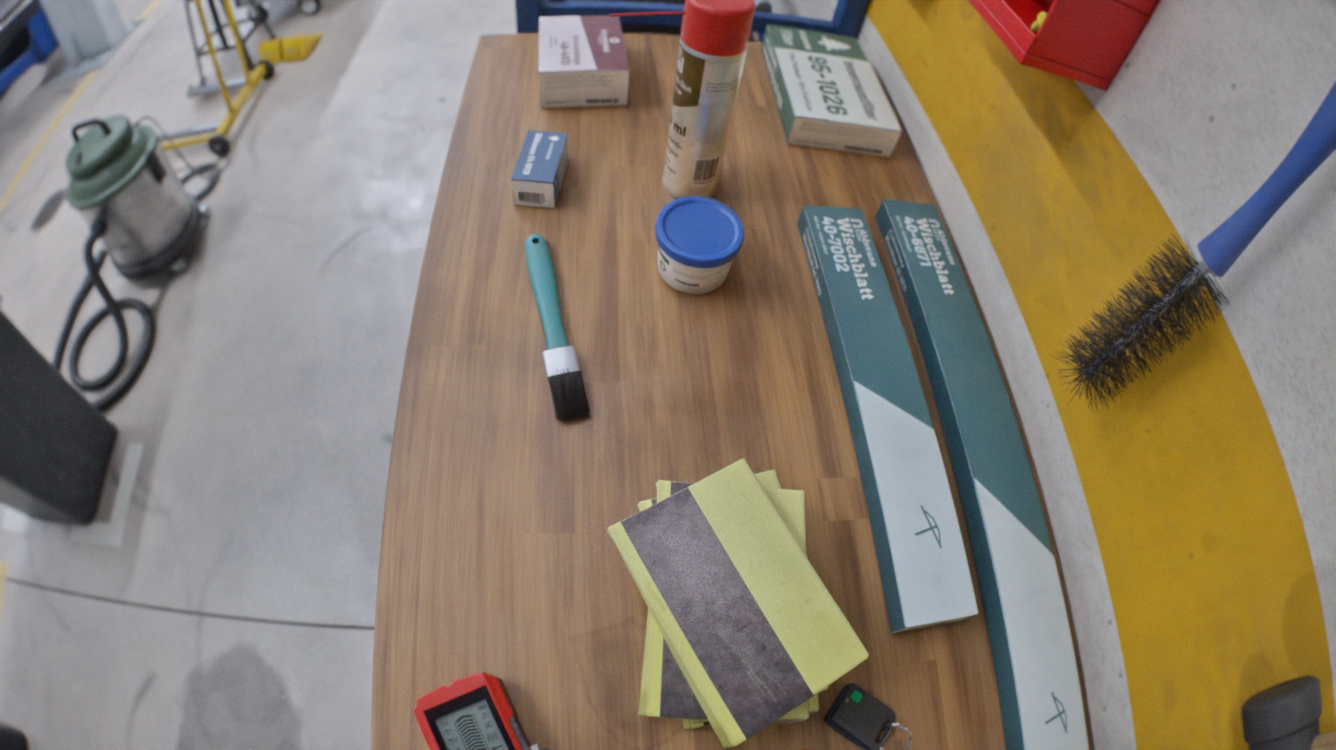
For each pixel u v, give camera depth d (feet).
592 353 1.842
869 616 1.537
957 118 2.159
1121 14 1.119
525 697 1.371
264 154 6.267
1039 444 1.806
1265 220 0.804
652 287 1.981
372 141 6.436
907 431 1.701
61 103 6.940
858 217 2.101
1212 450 1.104
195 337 5.013
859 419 1.729
